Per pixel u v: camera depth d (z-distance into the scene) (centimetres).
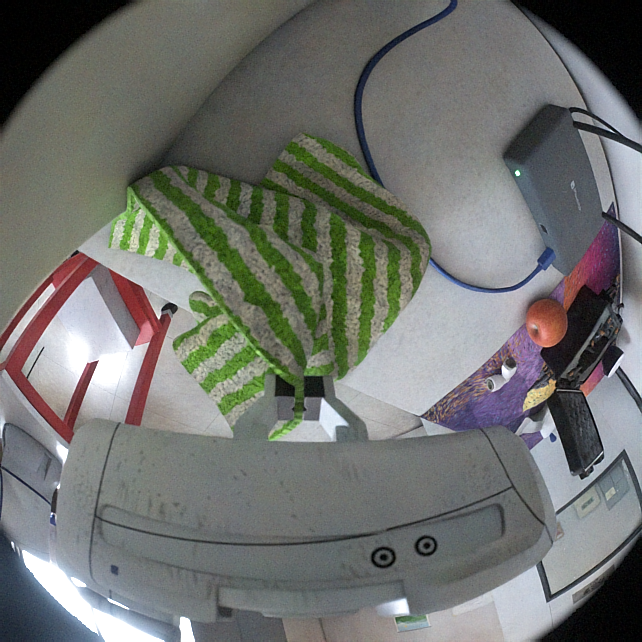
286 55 12.9
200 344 16.1
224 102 14.5
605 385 71.0
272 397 13.0
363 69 14.4
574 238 22.3
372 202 19.0
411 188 21.0
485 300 30.0
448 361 35.1
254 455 9.4
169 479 7.9
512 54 11.9
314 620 199.3
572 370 34.7
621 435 55.2
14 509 15.5
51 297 39.6
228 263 11.5
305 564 6.4
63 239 7.2
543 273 29.3
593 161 19.3
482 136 18.4
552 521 6.1
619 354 46.0
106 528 5.7
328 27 11.6
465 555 6.3
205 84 10.7
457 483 8.8
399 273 17.2
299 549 6.9
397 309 17.8
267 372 15.8
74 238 8.3
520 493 7.9
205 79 10.0
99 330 73.2
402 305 17.8
